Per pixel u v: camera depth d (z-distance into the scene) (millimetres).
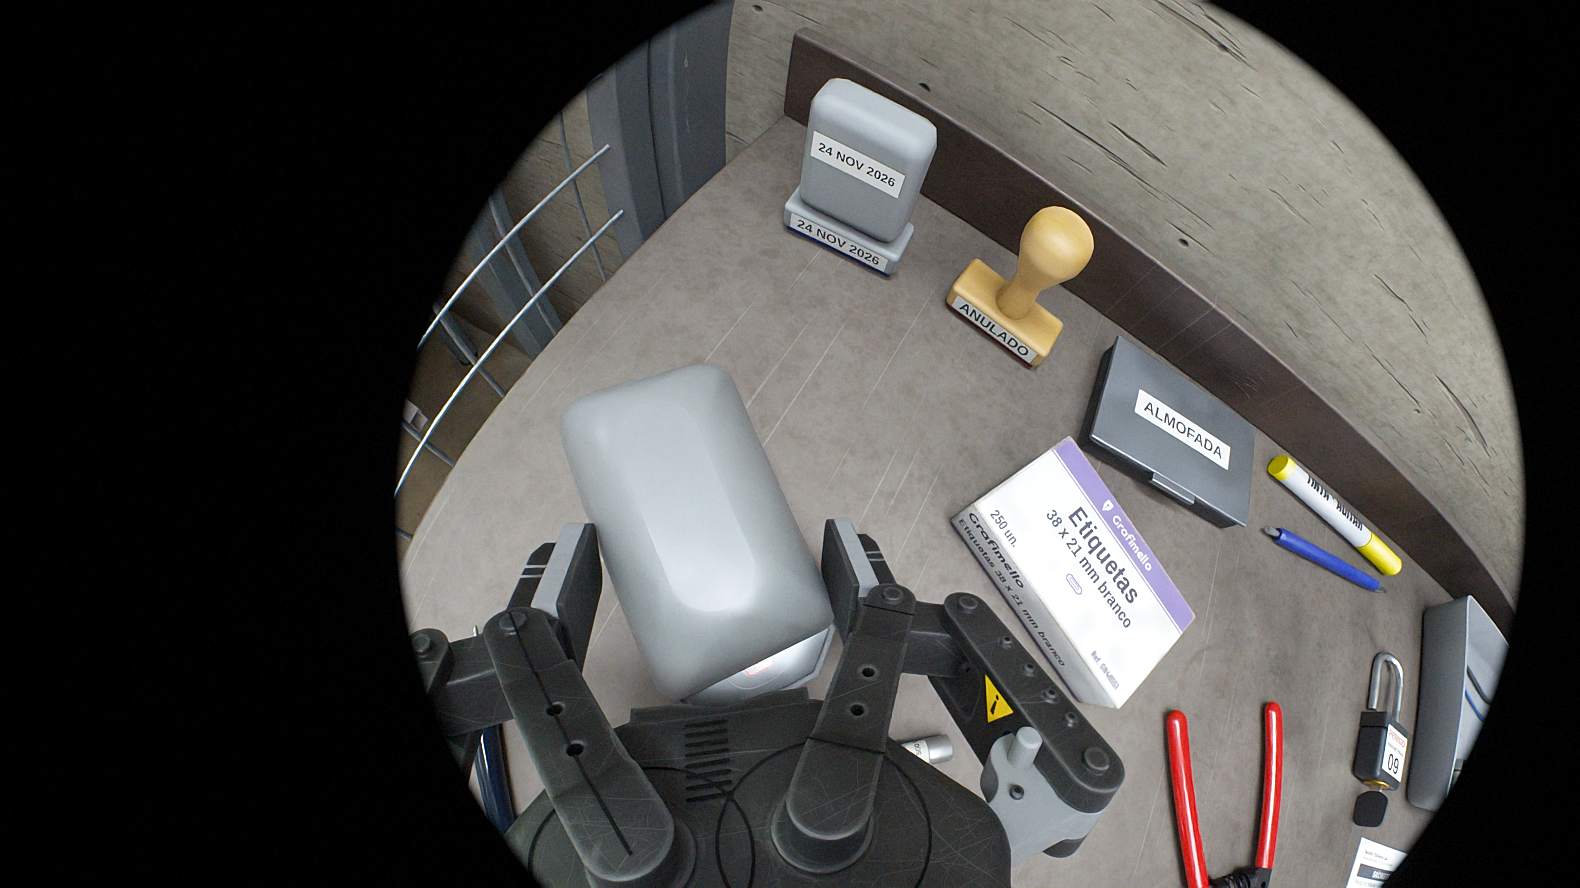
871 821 70
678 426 129
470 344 876
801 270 229
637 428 124
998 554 203
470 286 749
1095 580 207
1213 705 252
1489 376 254
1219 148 230
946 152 240
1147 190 266
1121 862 211
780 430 206
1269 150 220
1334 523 320
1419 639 346
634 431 124
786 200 236
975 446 239
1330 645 300
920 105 222
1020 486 206
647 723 77
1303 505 323
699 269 210
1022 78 237
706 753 74
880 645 98
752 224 225
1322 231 242
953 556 220
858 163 188
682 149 253
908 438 227
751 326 213
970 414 242
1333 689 291
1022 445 249
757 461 142
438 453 218
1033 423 255
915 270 253
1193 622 260
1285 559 302
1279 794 243
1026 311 244
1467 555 331
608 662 162
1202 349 288
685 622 118
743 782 72
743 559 126
